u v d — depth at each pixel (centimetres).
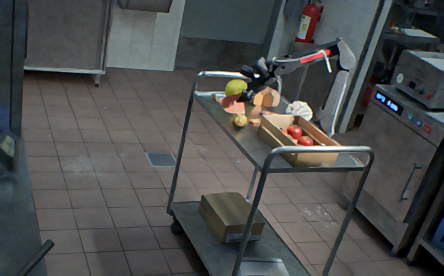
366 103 501.0
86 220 313.8
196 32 552.3
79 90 472.4
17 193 166.1
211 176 383.2
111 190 345.4
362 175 232.0
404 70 326.4
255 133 244.9
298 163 221.8
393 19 513.1
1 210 157.5
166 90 507.9
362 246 340.3
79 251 289.3
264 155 227.4
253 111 267.0
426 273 327.5
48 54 454.6
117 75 519.0
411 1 555.2
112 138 406.4
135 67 542.3
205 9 542.3
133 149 397.3
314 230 346.4
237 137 238.0
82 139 397.1
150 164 382.8
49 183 340.0
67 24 446.2
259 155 226.6
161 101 483.1
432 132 296.8
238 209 289.9
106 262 285.6
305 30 505.4
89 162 370.4
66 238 296.7
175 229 312.8
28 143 378.4
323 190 393.9
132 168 373.8
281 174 404.1
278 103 282.3
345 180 413.5
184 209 303.3
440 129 291.8
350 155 241.0
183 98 498.6
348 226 357.7
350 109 480.5
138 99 478.1
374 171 339.5
